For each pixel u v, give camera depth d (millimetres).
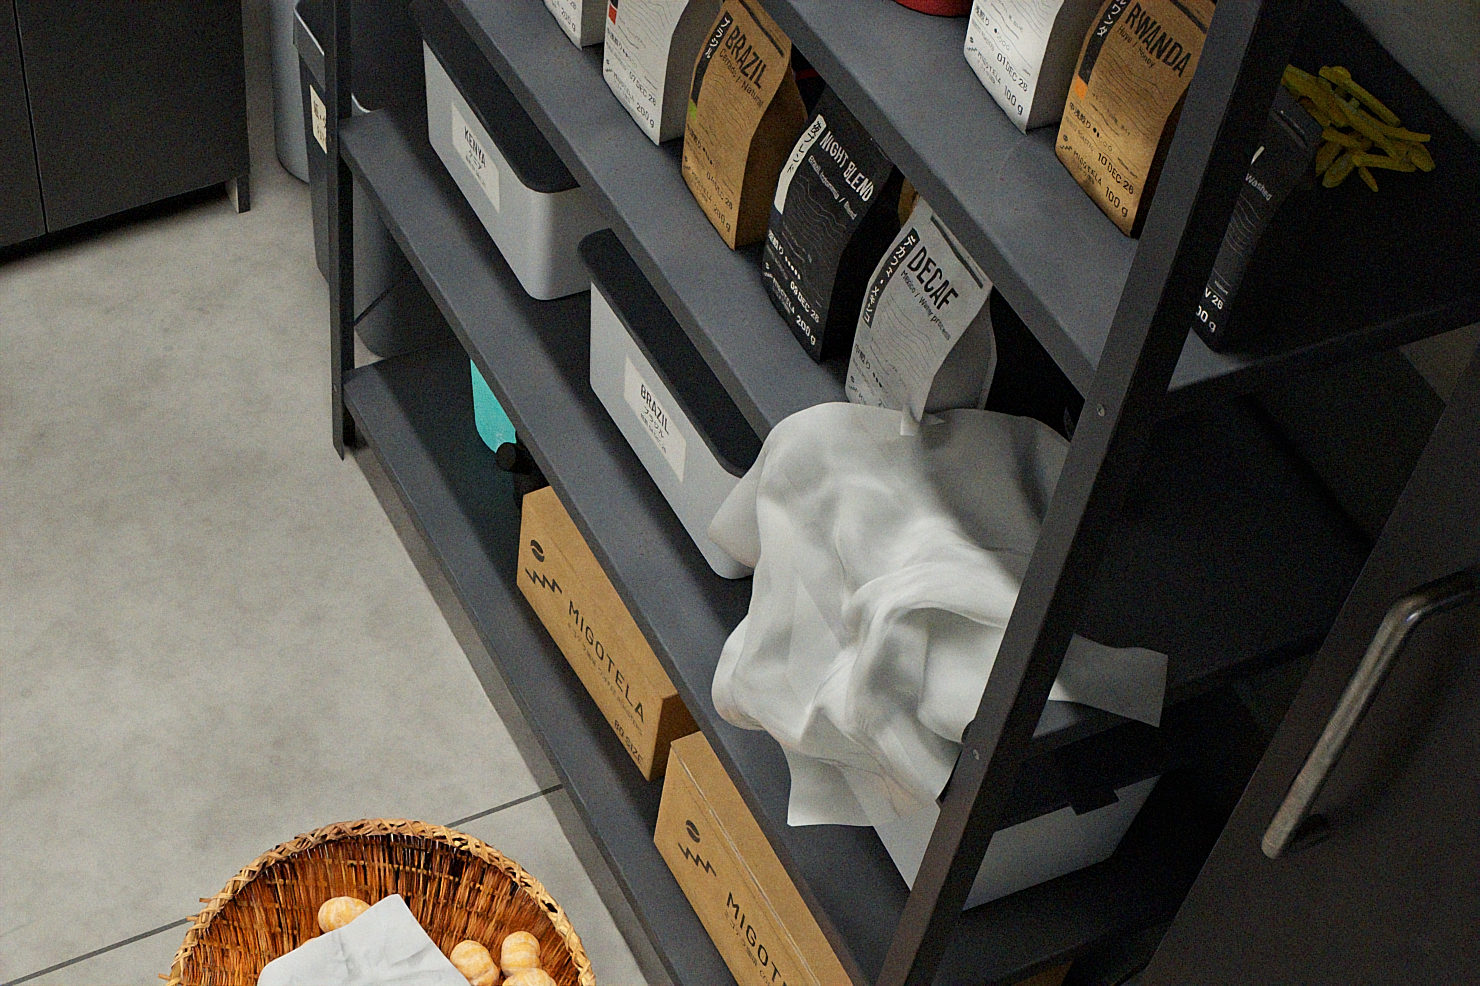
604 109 1860
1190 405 1268
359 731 2648
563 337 2246
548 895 2449
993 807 1598
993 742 1525
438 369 2752
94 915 2531
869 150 1571
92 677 2689
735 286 1755
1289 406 1671
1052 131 1355
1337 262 1301
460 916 2477
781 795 1976
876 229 1610
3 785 2616
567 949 2435
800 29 1417
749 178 1715
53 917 2530
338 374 2724
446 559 2605
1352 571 1617
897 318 1571
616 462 2164
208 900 2440
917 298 1552
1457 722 1329
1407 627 1273
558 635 2526
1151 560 1620
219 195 3096
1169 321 1182
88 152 2858
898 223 1606
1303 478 1661
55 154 2839
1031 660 1439
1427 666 1339
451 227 2325
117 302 2995
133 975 2493
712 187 1760
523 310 2264
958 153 1343
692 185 1796
